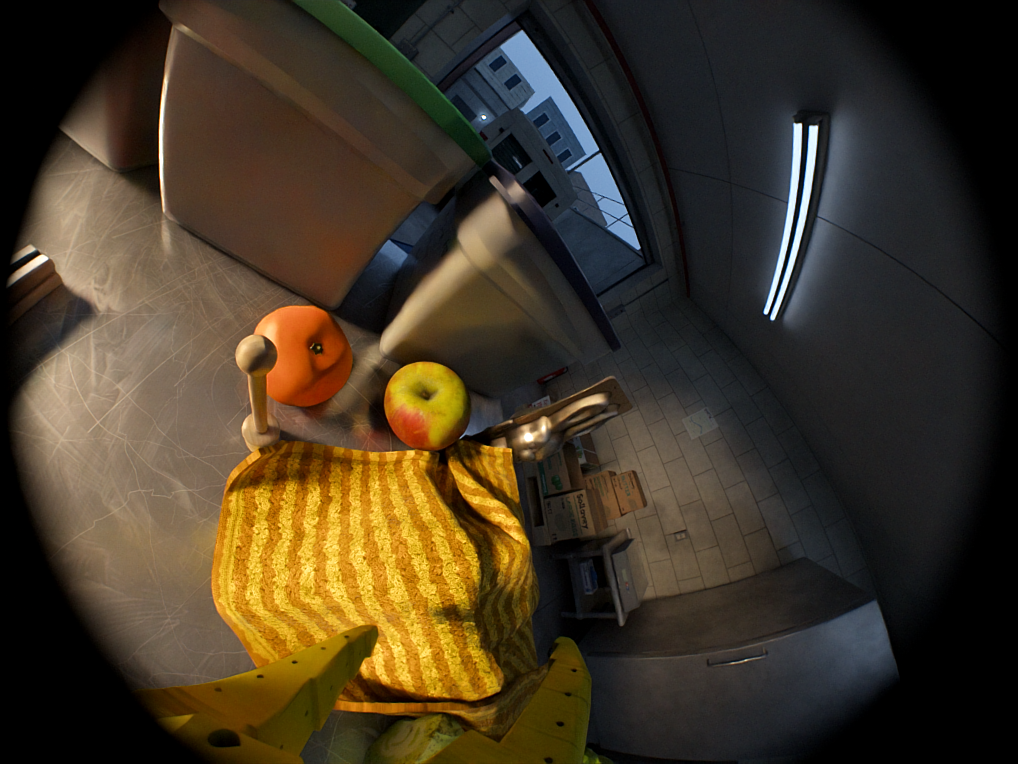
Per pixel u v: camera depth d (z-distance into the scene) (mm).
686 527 1240
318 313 114
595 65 699
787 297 742
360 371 169
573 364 2857
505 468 199
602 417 173
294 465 93
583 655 648
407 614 65
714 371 1651
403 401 141
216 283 85
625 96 830
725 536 1010
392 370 198
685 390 1783
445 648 64
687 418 1661
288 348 91
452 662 60
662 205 1414
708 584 893
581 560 1281
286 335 91
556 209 3375
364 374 171
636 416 2010
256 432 72
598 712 376
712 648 366
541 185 4767
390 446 159
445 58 646
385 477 137
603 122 1044
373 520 97
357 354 174
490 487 213
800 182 358
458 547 96
